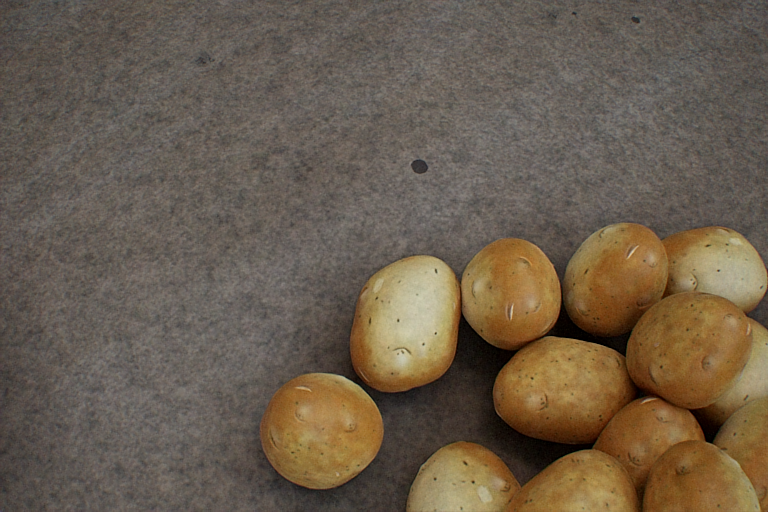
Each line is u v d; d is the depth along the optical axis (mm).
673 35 488
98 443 341
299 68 468
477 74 464
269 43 481
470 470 293
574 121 444
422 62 470
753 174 424
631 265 319
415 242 399
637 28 490
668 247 351
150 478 332
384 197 414
